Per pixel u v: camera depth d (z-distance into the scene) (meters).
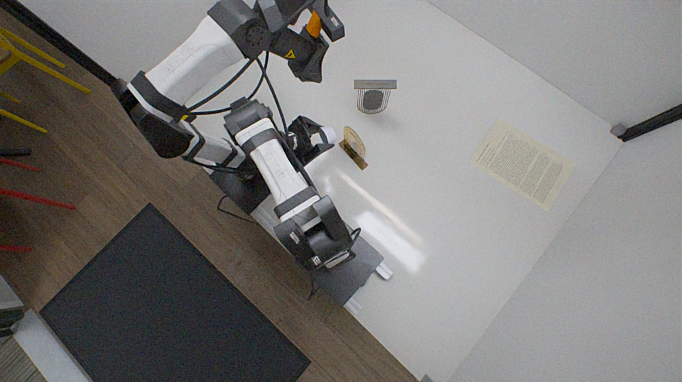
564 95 0.953
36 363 1.466
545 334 0.595
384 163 0.907
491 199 0.871
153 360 1.458
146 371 1.446
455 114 0.944
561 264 0.721
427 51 1.007
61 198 1.691
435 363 0.763
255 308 1.512
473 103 0.953
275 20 0.458
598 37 0.769
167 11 0.786
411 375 1.420
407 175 0.895
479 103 0.952
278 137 0.428
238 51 0.452
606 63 0.801
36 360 1.469
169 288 1.546
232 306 1.517
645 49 0.716
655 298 0.458
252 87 0.987
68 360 1.468
